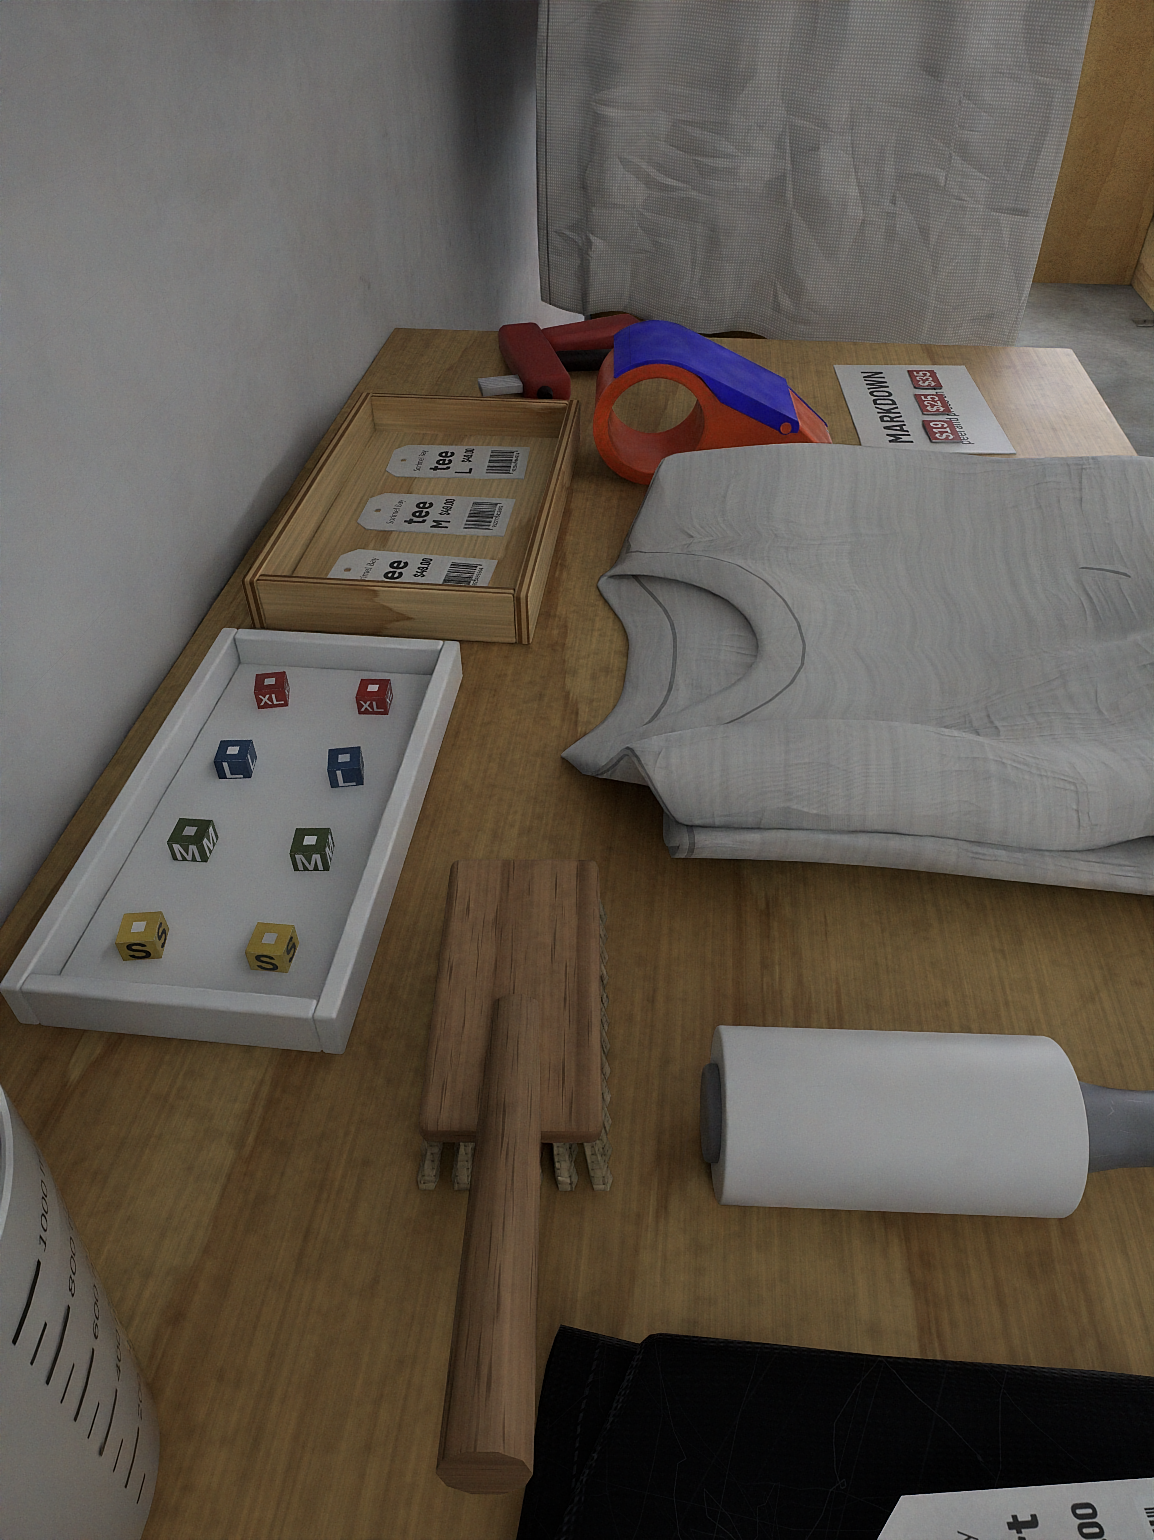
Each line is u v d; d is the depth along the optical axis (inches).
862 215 38.03
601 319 32.84
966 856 15.15
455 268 43.15
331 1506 10.59
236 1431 11.10
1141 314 134.29
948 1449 10.50
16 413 15.79
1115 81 127.79
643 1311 11.94
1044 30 33.57
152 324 19.54
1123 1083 13.99
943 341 40.13
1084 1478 10.30
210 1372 11.52
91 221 17.37
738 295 40.75
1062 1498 9.96
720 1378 11.00
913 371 31.40
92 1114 13.83
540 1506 10.37
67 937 15.39
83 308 17.32
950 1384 10.90
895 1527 9.80
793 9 34.50
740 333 44.19
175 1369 11.55
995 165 36.25
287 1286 12.19
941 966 15.44
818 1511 10.20
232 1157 13.37
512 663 21.06
